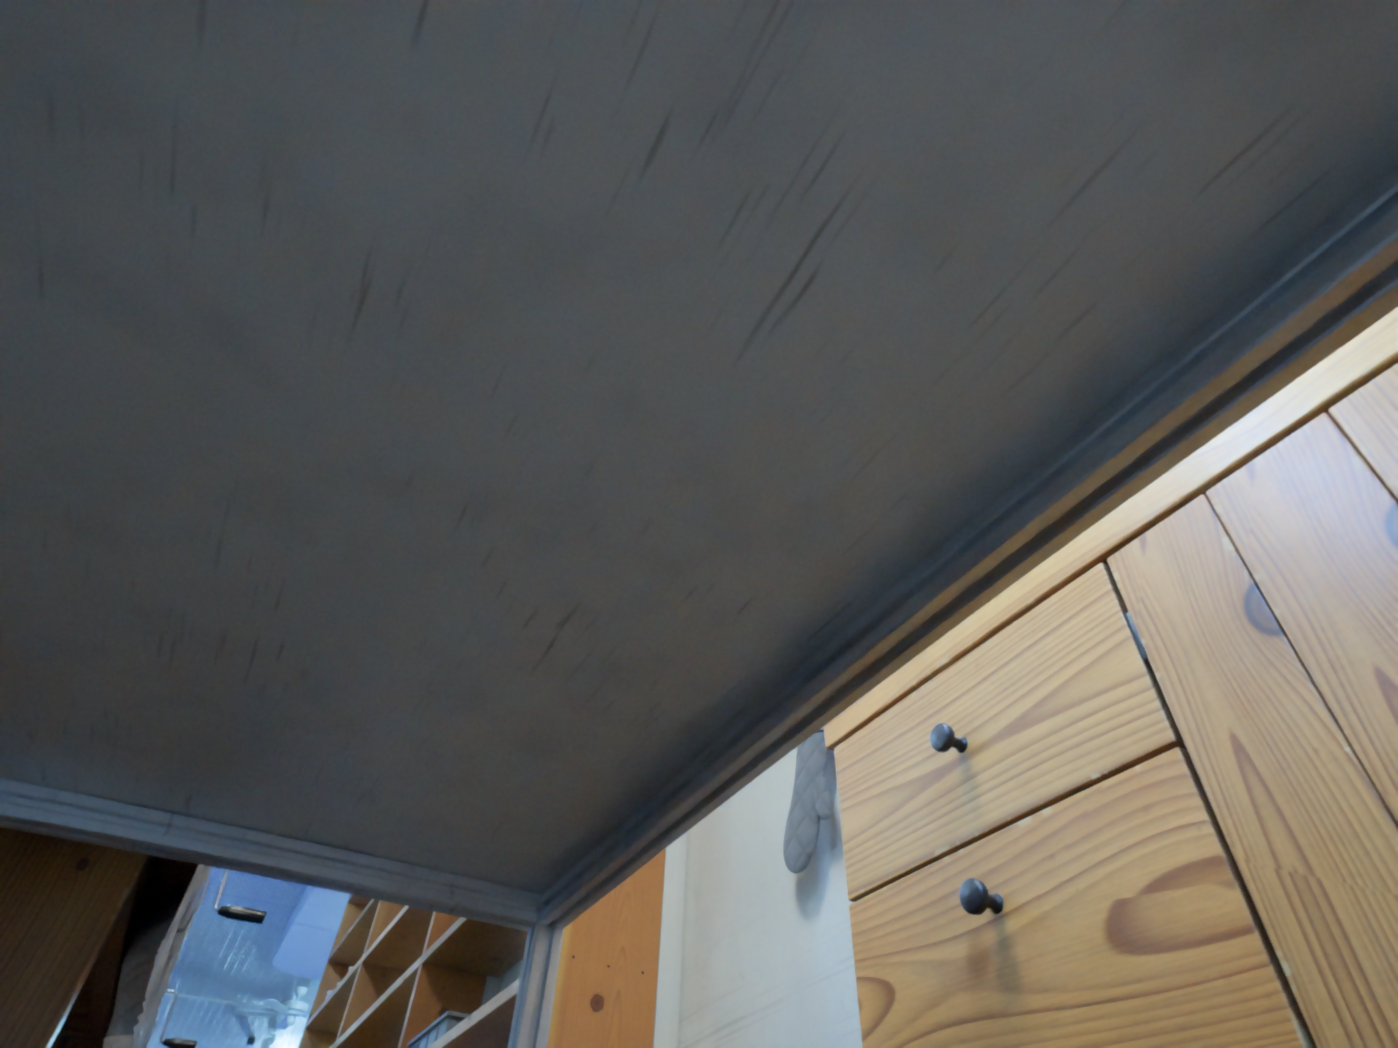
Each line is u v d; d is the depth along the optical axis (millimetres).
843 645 624
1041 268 414
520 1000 988
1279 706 629
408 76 367
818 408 482
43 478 561
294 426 515
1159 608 746
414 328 459
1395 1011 514
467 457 525
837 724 1119
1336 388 680
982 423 484
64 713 780
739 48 352
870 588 595
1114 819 711
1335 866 564
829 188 391
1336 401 683
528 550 586
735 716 730
